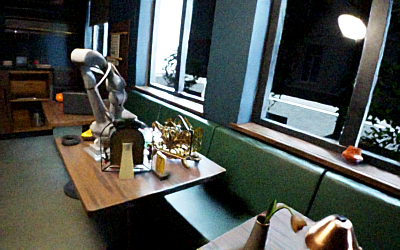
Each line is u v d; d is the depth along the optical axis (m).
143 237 1.545
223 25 1.445
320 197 0.956
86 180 0.830
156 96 2.124
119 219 1.682
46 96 2.987
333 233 0.393
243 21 1.322
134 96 2.329
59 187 1.938
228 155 1.354
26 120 3.121
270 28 1.356
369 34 0.961
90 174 0.875
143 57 2.496
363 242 0.812
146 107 2.127
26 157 2.340
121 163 0.872
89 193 0.757
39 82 3.122
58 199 1.779
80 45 4.402
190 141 0.996
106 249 1.372
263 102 1.450
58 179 2.055
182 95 2.113
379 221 0.781
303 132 1.270
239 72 1.382
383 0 0.892
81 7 4.225
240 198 1.268
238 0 1.333
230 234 0.661
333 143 1.141
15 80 2.905
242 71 1.363
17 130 2.718
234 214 1.210
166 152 1.074
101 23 3.471
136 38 2.411
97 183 0.823
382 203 0.782
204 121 1.548
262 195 1.167
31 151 2.493
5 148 2.447
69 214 1.636
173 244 1.267
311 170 0.998
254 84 1.431
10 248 1.216
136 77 2.513
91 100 0.934
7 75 2.449
